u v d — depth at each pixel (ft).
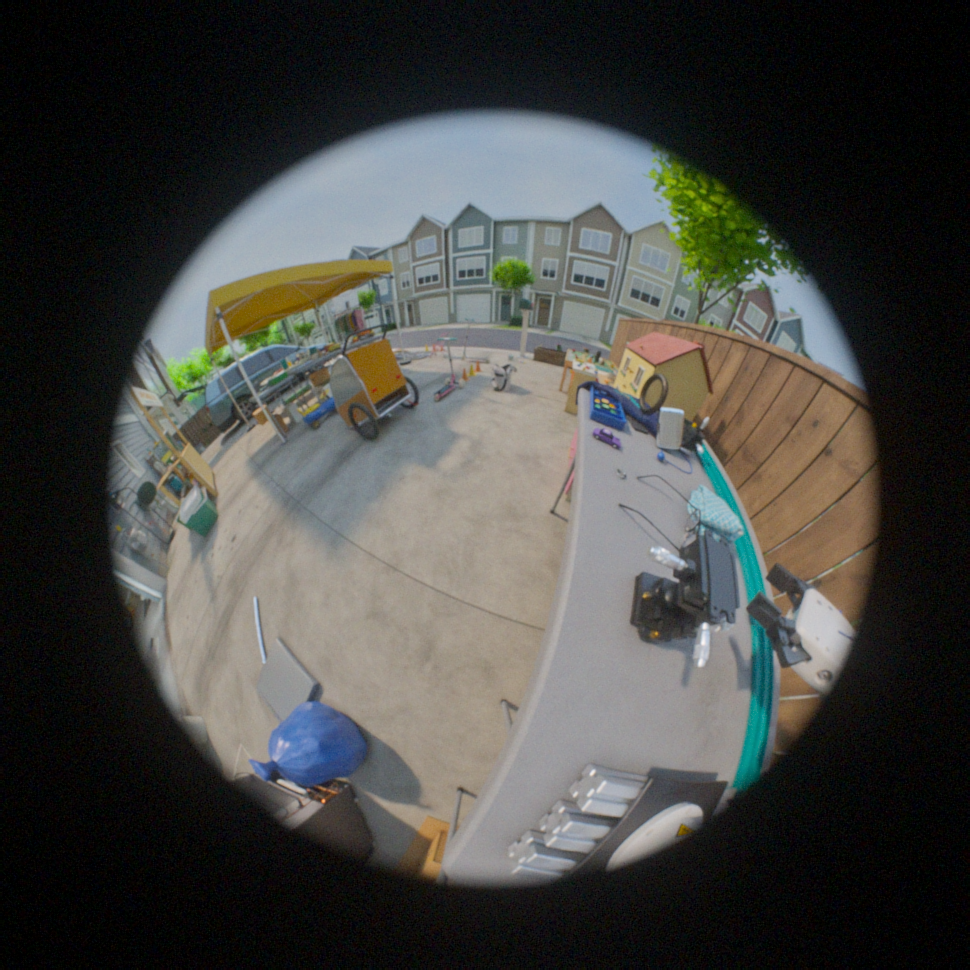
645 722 0.324
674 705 0.333
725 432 1.636
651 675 0.445
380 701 1.680
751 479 1.158
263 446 5.589
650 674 0.448
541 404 6.804
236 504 3.493
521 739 0.357
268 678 1.208
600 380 4.453
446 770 1.105
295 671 1.501
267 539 2.989
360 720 1.405
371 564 3.024
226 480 4.209
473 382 8.037
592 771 0.219
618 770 0.212
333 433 5.649
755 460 1.099
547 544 3.416
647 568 0.735
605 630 0.588
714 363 1.683
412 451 4.896
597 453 1.229
